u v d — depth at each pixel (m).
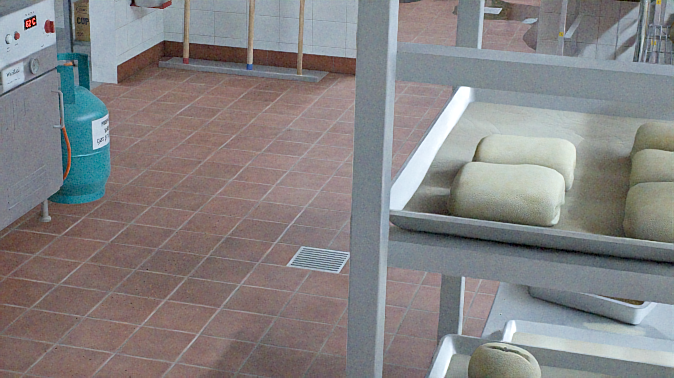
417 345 3.863
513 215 0.954
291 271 4.375
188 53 7.009
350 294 0.934
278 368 3.699
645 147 1.080
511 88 0.872
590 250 0.915
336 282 4.296
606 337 1.990
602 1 6.463
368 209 0.907
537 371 1.301
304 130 5.957
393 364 3.741
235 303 4.116
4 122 4.249
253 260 4.458
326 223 4.818
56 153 4.651
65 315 3.999
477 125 1.212
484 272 0.925
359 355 0.950
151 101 6.360
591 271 0.902
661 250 0.890
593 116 1.252
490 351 1.306
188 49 7.001
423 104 6.439
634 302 2.098
